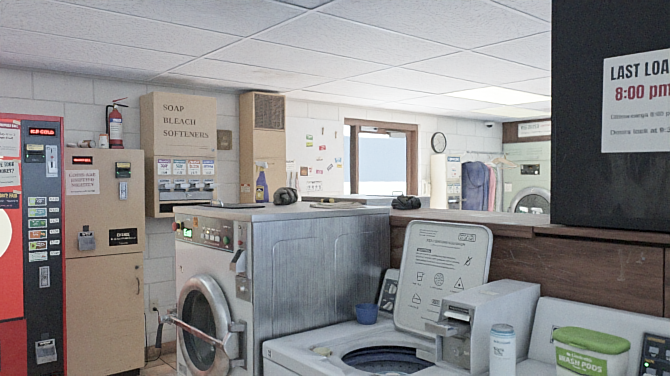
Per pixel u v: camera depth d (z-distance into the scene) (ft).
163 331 14.051
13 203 9.814
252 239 5.736
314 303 6.256
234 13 8.156
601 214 5.103
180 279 7.274
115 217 12.005
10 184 9.778
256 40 9.710
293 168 16.658
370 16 8.337
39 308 10.109
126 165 12.076
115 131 12.784
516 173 23.791
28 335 9.995
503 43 10.055
